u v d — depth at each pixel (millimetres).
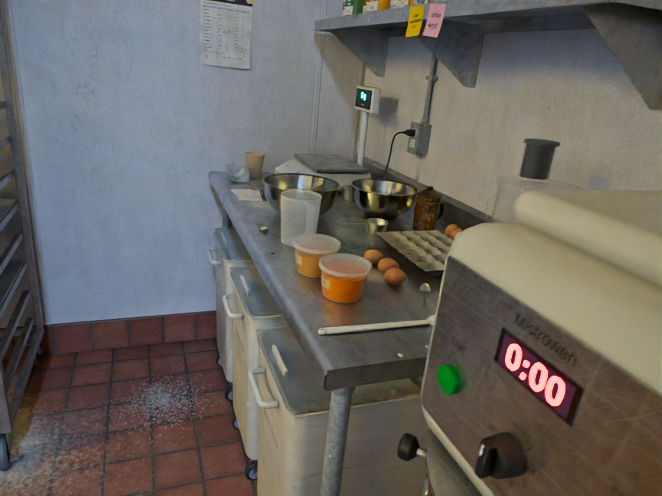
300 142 2345
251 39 2105
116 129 2052
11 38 1820
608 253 402
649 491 305
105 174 2101
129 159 2112
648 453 304
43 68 1888
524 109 1372
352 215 1721
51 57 1884
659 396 296
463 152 1640
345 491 1195
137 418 1952
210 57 2072
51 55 1882
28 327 2075
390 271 1171
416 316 1045
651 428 302
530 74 1345
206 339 2539
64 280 2203
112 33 1924
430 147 1825
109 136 2053
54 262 2161
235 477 1721
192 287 2426
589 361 342
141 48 1976
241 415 1711
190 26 2007
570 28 1196
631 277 381
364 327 961
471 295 464
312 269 1173
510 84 1419
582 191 508
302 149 2361
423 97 1856
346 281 1044
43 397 2017
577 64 1200
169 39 1999
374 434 1152
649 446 303
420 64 1866
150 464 1742
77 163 2049
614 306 346
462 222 1592
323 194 1533
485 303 445
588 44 1169
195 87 2098
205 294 2464
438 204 1569
